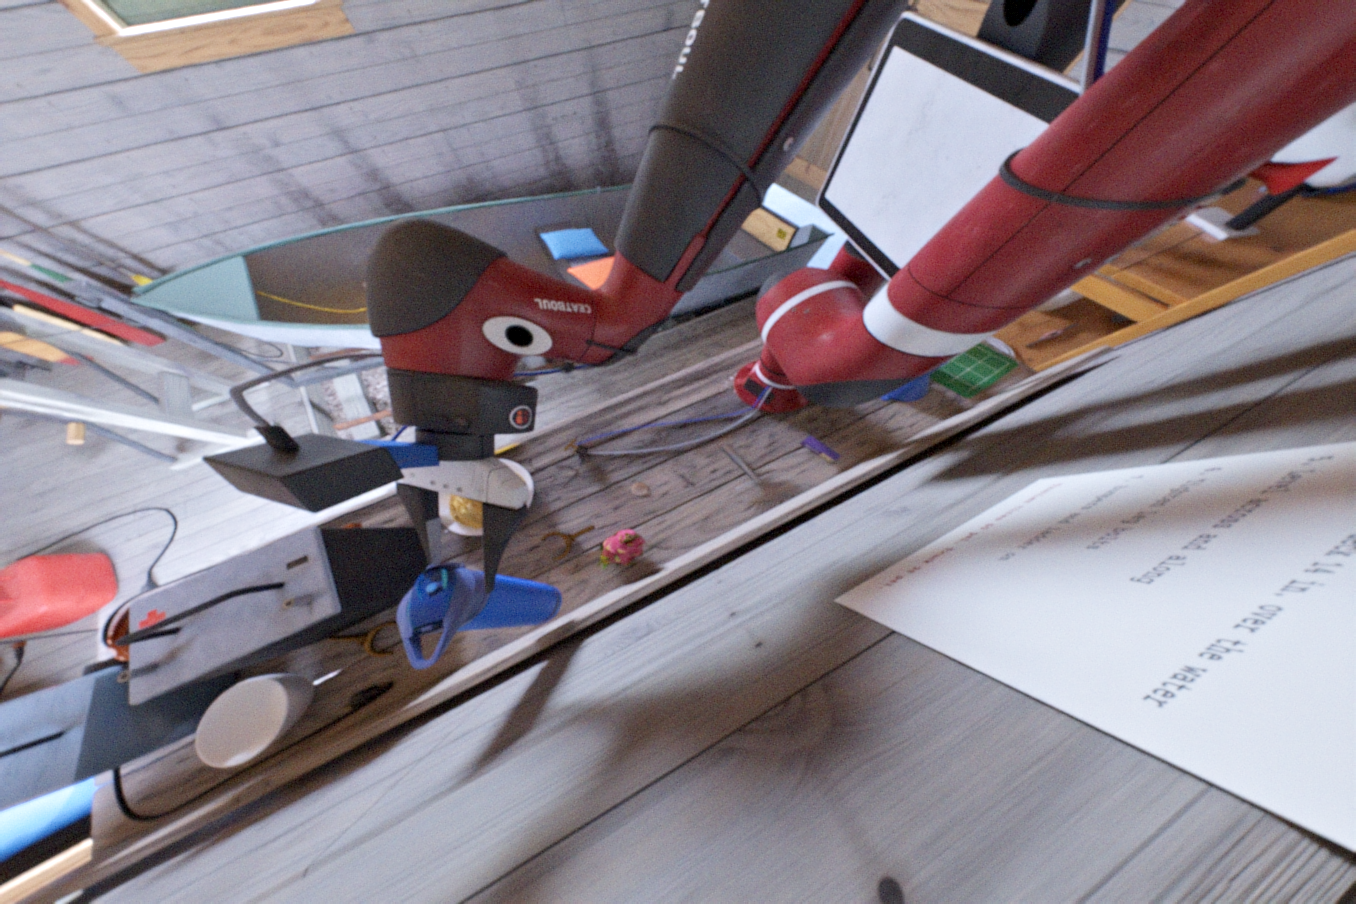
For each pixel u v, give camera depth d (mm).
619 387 1816
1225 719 67
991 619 125
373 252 173
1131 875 56
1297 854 52
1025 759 79
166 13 1330
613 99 2184
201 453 1685
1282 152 608
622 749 161
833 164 358
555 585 577
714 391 746
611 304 249
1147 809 62
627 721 185
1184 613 92
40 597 1257
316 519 1545
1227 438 173
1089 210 146
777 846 87
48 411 1197
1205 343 396
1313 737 60
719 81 145
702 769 125
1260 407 188
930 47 242
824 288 358
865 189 332
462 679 425
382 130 1848
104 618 581
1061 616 111
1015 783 76
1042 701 90
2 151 1411
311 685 512
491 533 254
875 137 304
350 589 429
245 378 1948
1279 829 54
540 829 135
